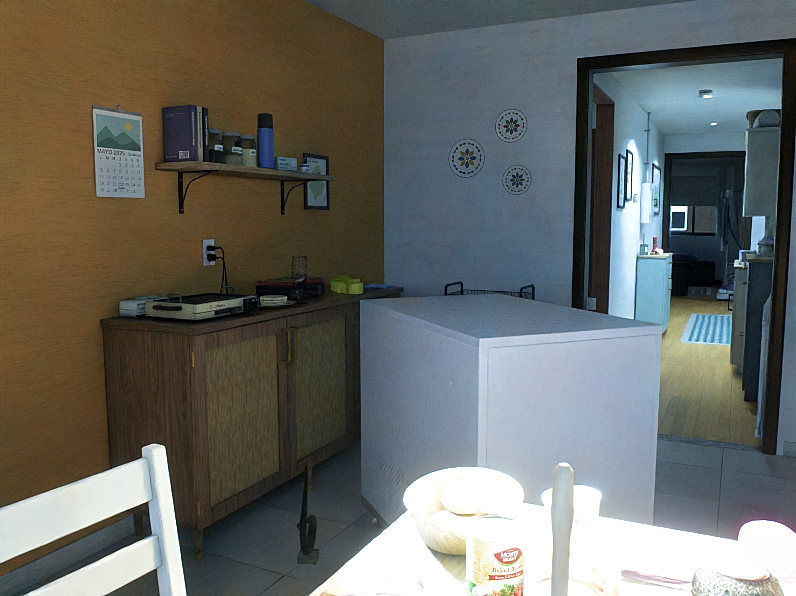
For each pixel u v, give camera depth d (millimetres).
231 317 2553
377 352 2525
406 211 4439
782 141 3437
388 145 4450
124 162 2580
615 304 6072
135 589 2288
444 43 4210
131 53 2593
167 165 2695
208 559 2501
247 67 3206
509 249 4155
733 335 5486
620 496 2028
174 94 2803
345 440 3282
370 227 4354
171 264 2839
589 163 3954
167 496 1058
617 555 987
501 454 1855
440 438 2044
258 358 2663
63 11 2319
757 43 3439
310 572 2412
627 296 6727
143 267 2704
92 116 2452
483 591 838
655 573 910
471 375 1844
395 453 2397
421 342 2146
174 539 1063
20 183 2215
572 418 1932
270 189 3413
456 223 4292
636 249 7163
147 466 1044
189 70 2872
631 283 6940
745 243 8923
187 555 2530
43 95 2271
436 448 2074
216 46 3010
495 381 1824
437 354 2040
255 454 2674
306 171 3475
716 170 13139
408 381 2259
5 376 2201
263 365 2693
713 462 3497
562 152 3954
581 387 1933
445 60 4218
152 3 2671
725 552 976
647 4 3635
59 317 2373
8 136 2168
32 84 2233
